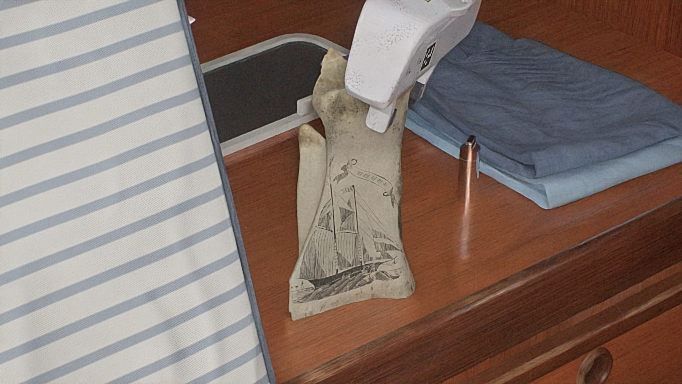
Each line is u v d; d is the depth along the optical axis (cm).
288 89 182.8
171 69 108.6
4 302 101.7
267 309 146.6
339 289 146.3
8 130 101.3
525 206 162.4
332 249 144.0
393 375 137.3
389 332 143.9
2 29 101.4
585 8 200.5
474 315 141.2
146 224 107.5
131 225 106.8
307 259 143.2
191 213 109.7
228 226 112.2
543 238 157.5
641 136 168.4
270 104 178.8
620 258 151.9
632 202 163.4
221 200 111.7
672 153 168.5
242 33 194.8
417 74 133.6
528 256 154.7
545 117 175.7
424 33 126.7
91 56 104.6
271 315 145.8
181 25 109.6
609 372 158.1
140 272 107.3
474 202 162.9
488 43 191.5
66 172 103.8
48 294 103.5
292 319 145.1
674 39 191.4
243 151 170.7
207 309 110.8
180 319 109.4
